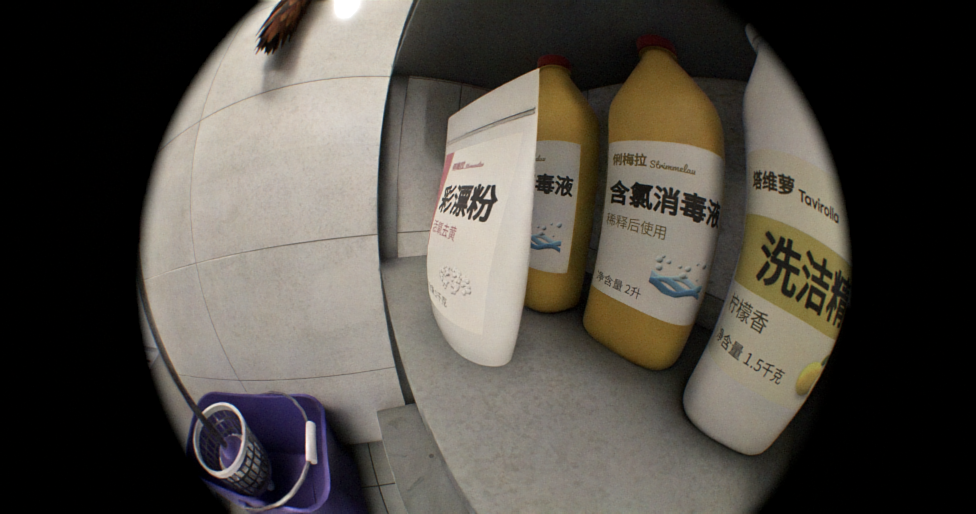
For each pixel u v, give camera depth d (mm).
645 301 142
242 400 242
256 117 169
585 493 65
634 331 151
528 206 117
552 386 139
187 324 142
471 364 157
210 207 162
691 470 56
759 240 57
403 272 321
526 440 99
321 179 293
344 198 326
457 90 348
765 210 50
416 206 397
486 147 136
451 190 168
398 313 214
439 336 186
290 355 336
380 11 189
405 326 194
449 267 154
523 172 112
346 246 354
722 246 179
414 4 200
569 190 191
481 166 137
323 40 168
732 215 160
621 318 161
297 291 322
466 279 142
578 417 113
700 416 80
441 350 169
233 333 243
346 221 340
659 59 90
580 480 73
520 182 114
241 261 238
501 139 124
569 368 156
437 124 359
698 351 160
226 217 196
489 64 257
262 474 151
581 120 171
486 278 133
